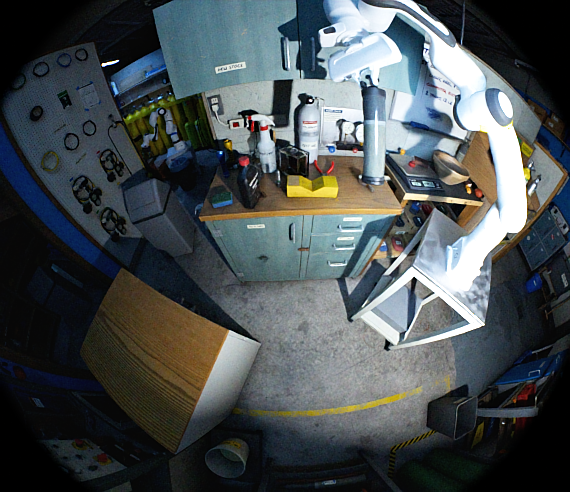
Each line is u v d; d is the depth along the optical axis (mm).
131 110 2609
